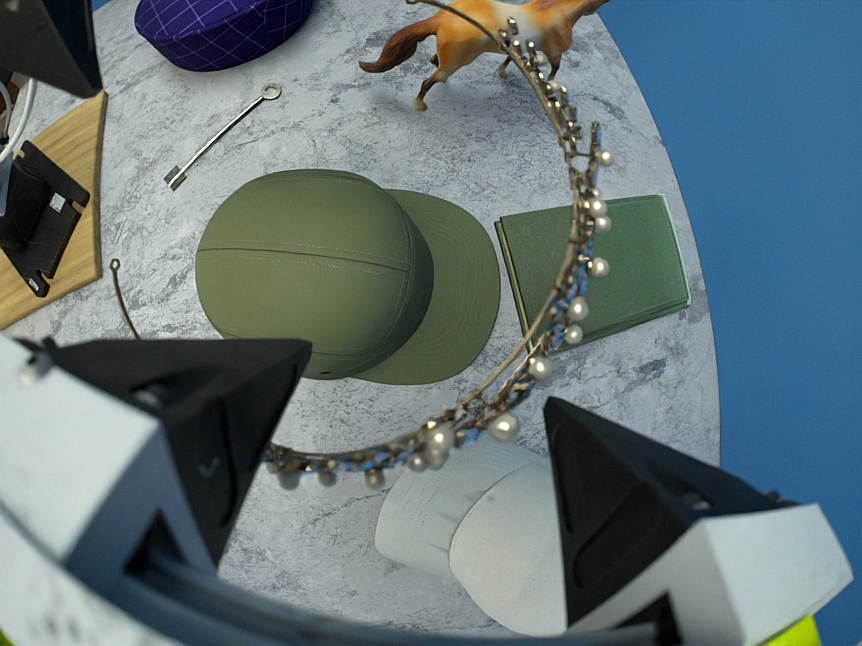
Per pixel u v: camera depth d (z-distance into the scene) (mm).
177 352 59
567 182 354
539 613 221
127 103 285
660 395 368
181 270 300
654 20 289
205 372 56
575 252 82
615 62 371
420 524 288
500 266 342
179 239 299
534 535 245
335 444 319
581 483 70
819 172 178
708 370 381
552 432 92
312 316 228
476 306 328
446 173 336
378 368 318
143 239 293
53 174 248
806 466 236
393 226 245
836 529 170
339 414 320
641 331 364
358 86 325
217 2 220
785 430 273
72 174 262
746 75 214
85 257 268
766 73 189
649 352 366
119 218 288
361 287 233
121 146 286
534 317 325
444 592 331
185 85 297
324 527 316
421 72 334
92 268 270
